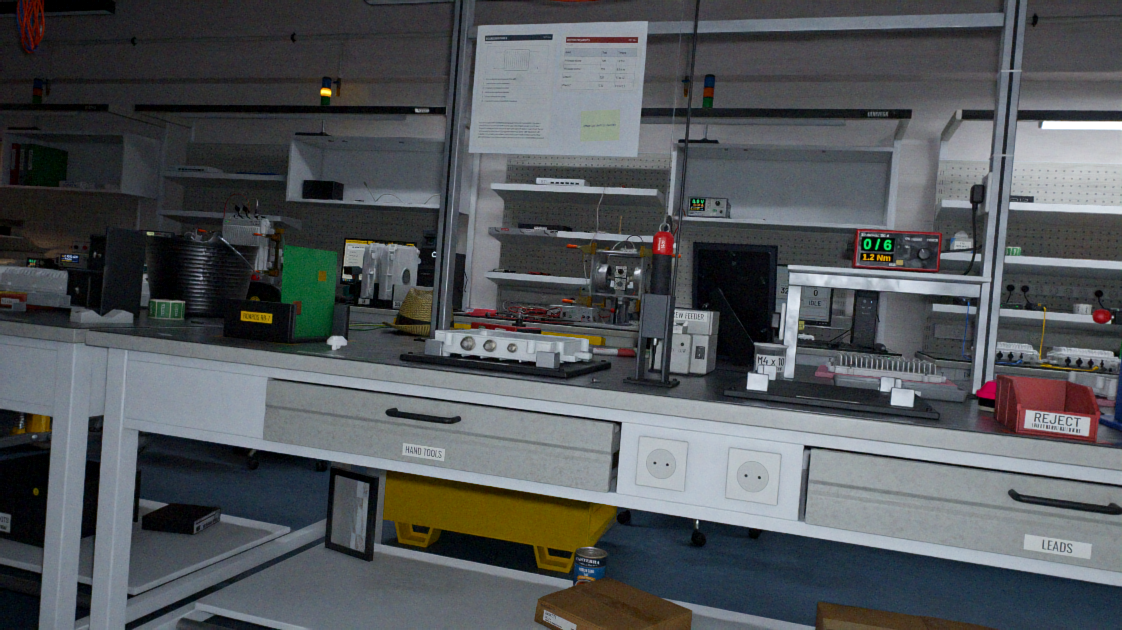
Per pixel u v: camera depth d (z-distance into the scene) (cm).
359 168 555.7
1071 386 130.4
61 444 176.3
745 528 373.9
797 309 187.3
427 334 235.1
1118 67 411.5
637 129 198.7
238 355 158.9
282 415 158.5
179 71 588.5
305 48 556.5
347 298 503.9
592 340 286.6
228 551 234.7
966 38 432.6
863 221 457.8
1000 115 174.4
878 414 130.2
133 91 620.0
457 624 196.5
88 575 208.7
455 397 148.7
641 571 302.9
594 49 202.1
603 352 215.8
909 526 123.9
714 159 483.1
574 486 140.0
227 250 241.0
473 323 261.5
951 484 122.2
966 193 440.4
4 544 226.0
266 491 372.0
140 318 215.2
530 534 296.5
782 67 461.1
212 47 579.8
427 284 491.5
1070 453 115.9
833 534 128.8
